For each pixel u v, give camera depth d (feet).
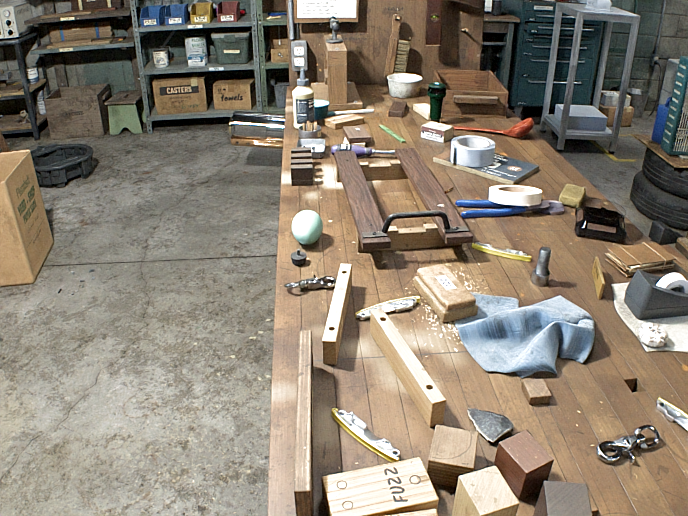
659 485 2.040
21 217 8.172
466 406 2.429
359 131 5.228
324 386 2.534
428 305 3.066
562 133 13.251
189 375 6.803
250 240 9.660
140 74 13.706
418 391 2.374
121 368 6.875
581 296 3.140
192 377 6.774
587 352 2.659
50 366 6.858
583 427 2.312
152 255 9.222
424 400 2.328
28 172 8.573
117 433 5.973
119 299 8.142
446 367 2.644
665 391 2.481
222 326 7.638
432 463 2.032
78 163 11.786
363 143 5.104
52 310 7.878
